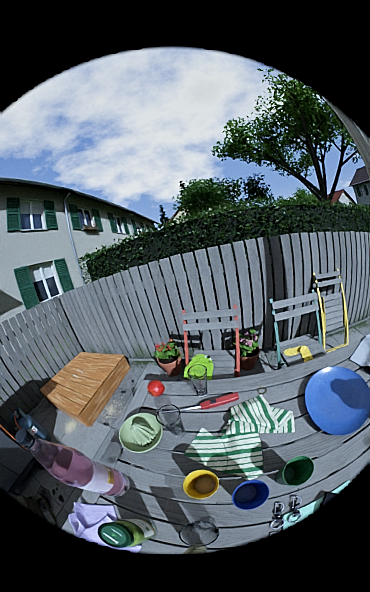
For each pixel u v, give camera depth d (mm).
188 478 151
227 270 1231
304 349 699
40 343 1494
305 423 200
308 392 273
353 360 243
